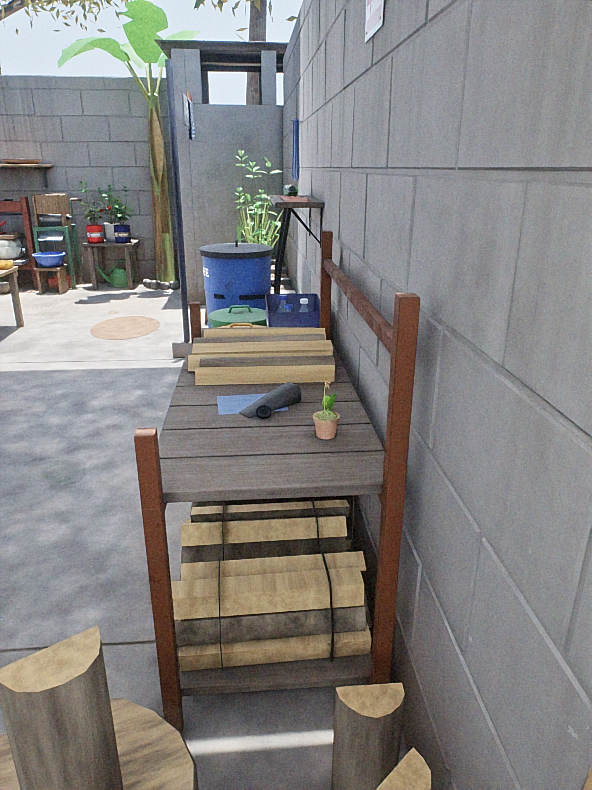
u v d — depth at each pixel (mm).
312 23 2612
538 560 649
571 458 577
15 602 1678
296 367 1668
